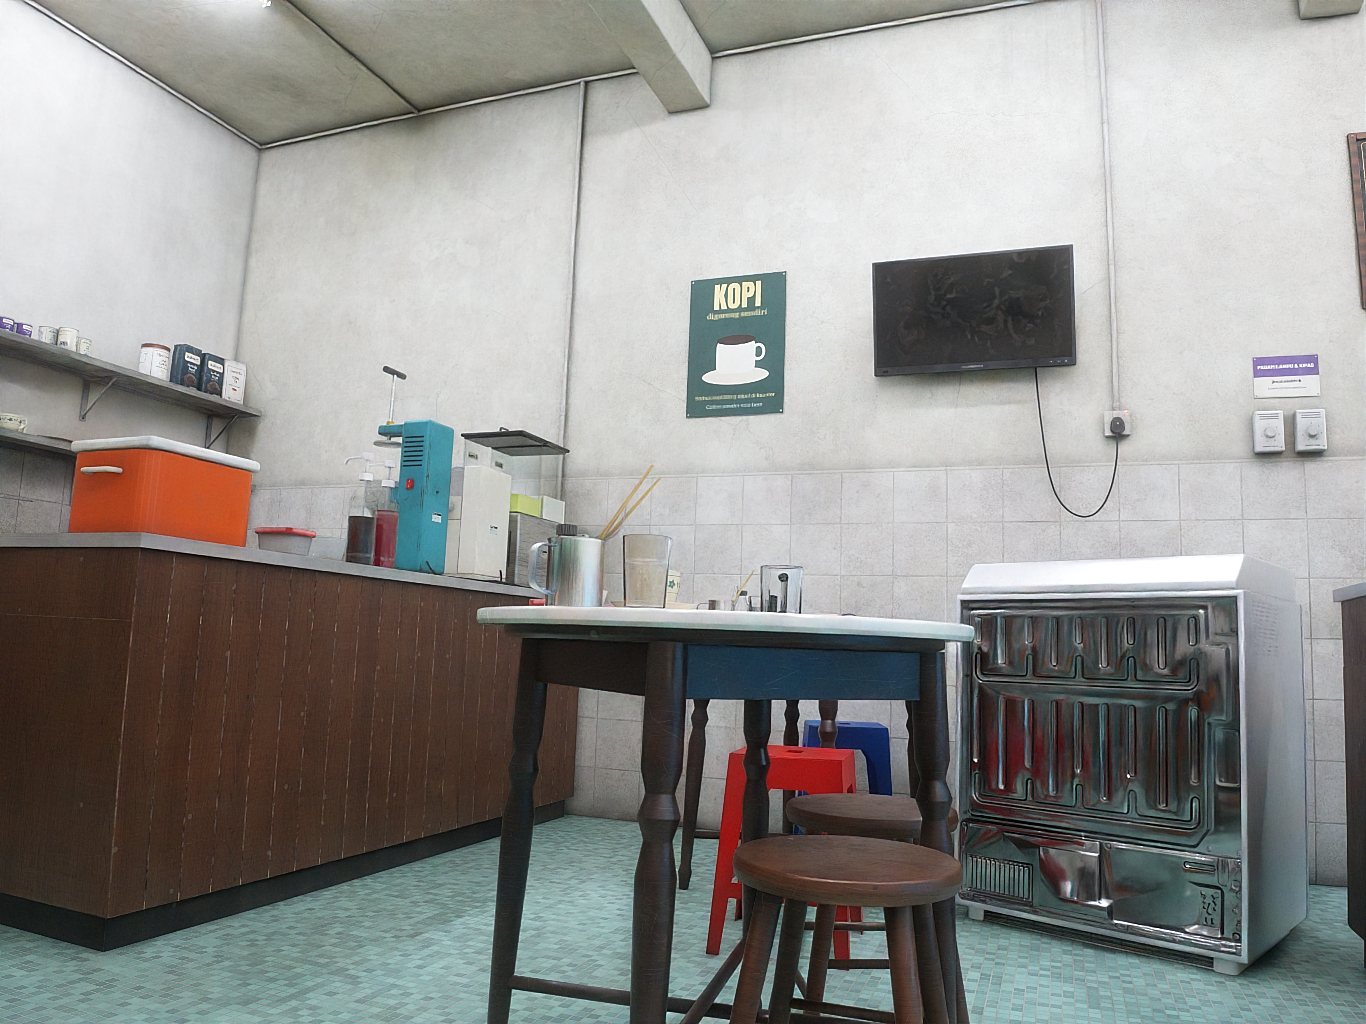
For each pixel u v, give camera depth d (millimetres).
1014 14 3810
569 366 4319
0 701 2194
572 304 4358
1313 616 3157
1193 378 3398
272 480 4851
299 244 5008
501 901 1546
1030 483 3547
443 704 3146
